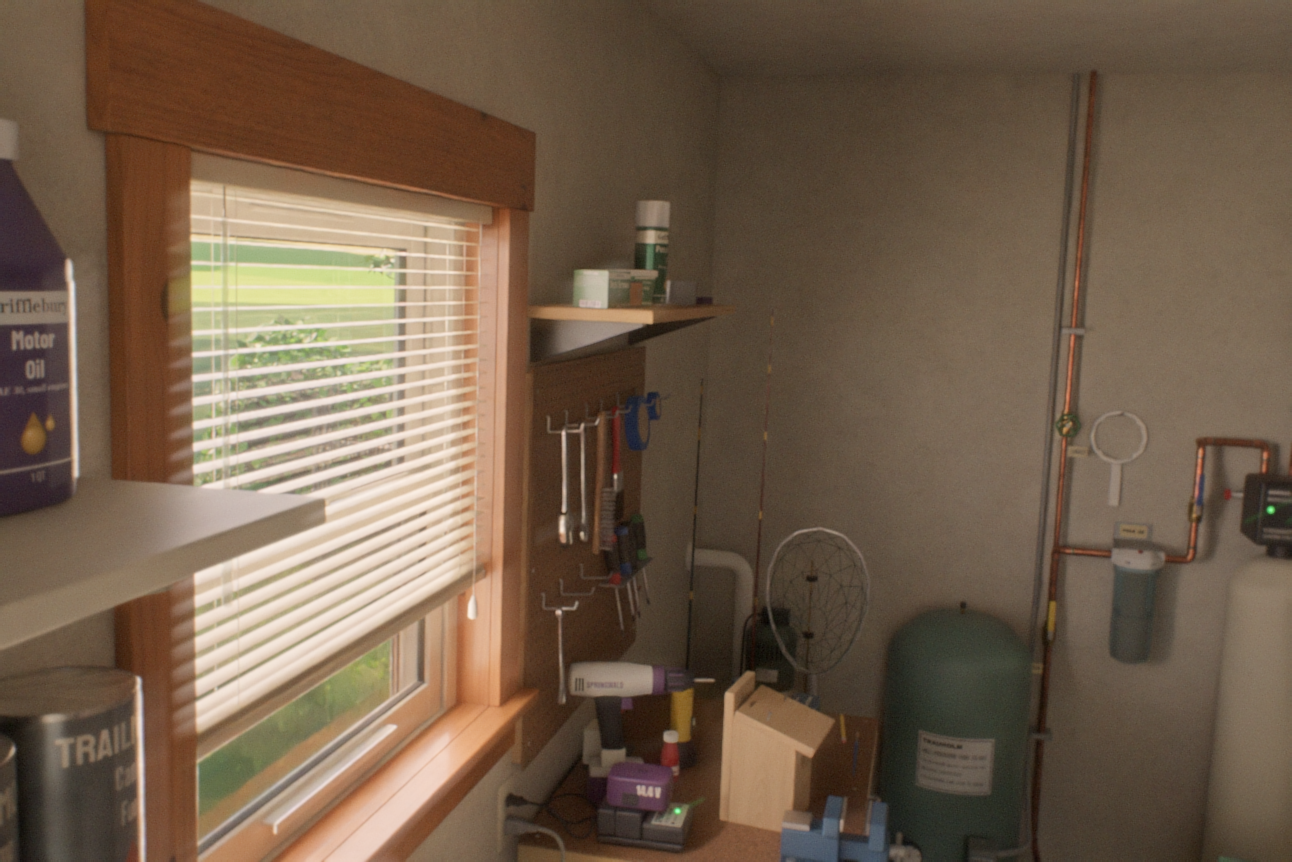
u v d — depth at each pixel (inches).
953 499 136.49
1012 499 134.97
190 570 25.32
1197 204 127.14
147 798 40.68
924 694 124.00
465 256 72.18
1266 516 119.26
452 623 74.20
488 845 76.77
